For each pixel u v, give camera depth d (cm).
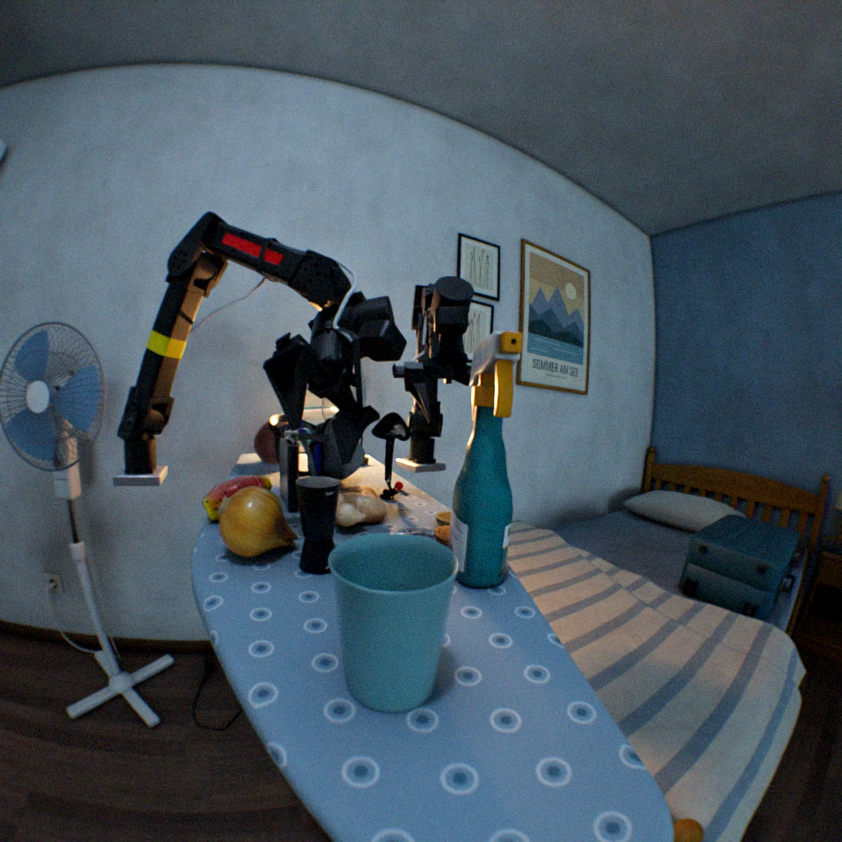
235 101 83.1
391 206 117.7
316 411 99.7
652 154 118.7
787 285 116.5
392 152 114.6
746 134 77.6
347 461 37.8
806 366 112.1
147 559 89.8
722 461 162.2
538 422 159.8
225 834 34.3
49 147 50.4
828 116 39.5
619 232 183.2
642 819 6.2
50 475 71.3
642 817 6.3
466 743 12.0
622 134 111.9
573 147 131.3
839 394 94.5
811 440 110.2
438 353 49.1
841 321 89.4
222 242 41.1
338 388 38.3
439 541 37.1
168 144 75.9
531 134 128.1
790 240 108.4
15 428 44.9
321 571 28.2
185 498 96.0
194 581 23.6
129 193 73.5
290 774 9.5
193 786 44.3
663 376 203.4
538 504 165.5
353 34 73.3
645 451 211.3
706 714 33.0
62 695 48.9
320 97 97.4
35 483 68.1
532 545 116.6
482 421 29.5
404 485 64.2
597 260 173.1
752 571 67.8
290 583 25.9
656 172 131.3
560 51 74.4
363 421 41.3
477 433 29.8
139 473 44.7
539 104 106.4
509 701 14.8
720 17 32.6
